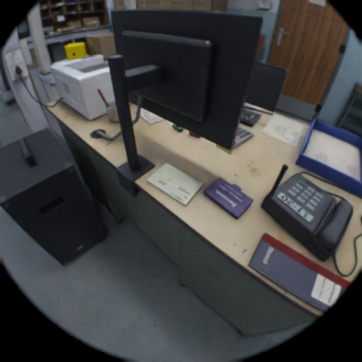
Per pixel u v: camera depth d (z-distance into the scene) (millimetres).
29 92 843
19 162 726
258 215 455
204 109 437
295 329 761
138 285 947
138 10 434
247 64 337
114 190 832
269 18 2133
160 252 1095
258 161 612
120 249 1095
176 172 550
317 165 556
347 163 611
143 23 446
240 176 557
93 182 1068
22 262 959
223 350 720
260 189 520
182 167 578
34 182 649
